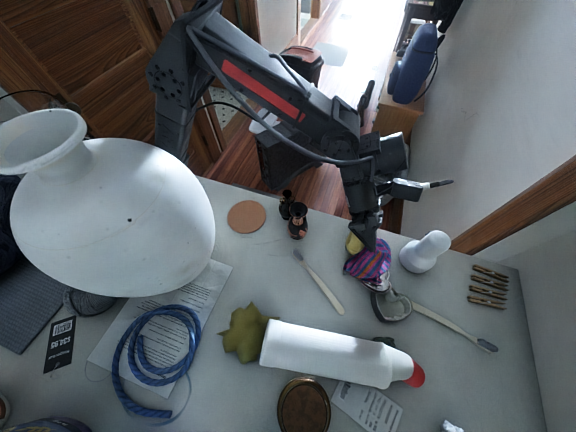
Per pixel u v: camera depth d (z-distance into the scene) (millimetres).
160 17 1158
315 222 583
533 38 721
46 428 331
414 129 1903
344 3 4095
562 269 433
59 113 236
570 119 510
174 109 349
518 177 611
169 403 392
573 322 390
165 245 283
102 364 419
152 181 273
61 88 884
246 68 279
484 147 811
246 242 552
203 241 351
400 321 464
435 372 419
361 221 373
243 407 390
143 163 278
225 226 574
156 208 269
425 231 1091
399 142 350
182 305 466
